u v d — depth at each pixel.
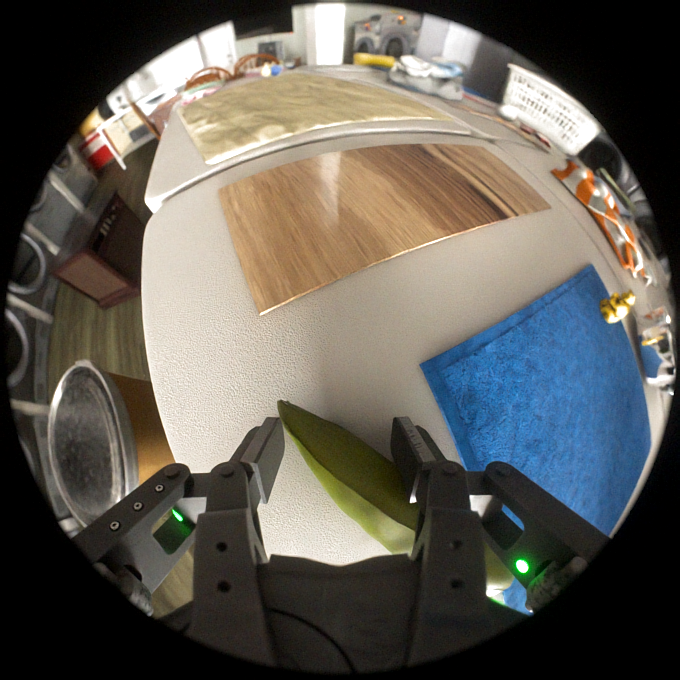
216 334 0.122
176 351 0.118
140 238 1.023
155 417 0.383
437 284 0.138
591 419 0.104
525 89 0.335
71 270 0.620
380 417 0.111
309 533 0.089
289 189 0.162
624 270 0.186
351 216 0.151
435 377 0.115
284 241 0.142
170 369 0.114
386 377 0.118
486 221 0.161
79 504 0.183
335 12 0.315
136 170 1.706
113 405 0.272
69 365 0.877
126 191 1.524
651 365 0.103
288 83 0.343
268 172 0.172
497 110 0.389
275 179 0.167
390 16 0.812
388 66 0.643
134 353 0.946
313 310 0.129
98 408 0.266
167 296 0.130
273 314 0.127
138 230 0.993
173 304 0.128
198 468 0.097
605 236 0.211
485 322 0.131
